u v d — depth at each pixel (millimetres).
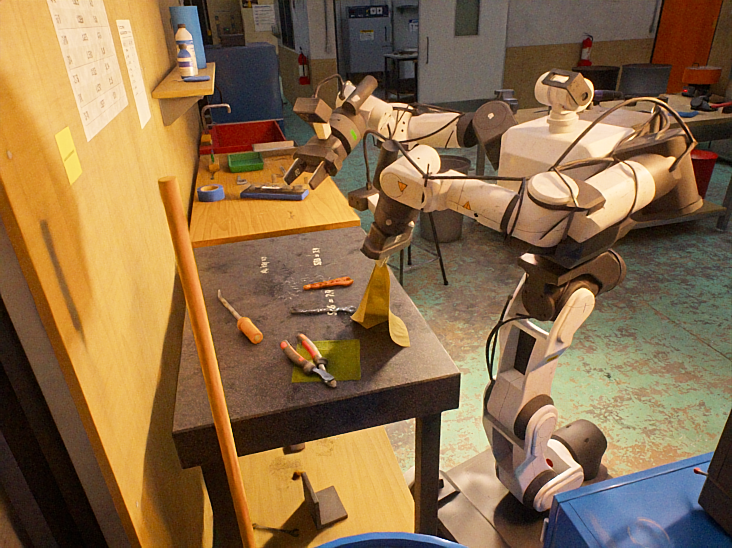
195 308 720
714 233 3884
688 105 3837
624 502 864
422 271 3513
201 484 1504
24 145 626
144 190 1329
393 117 1361
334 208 2115
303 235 1817
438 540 795
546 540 935
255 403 1036
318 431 1065
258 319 1324
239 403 1038
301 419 1039
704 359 2536
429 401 1109
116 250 970
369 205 1069
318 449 1764
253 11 14822
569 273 1186
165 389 1213
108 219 948
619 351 2621
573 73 974
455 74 7800
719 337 2695
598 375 2459
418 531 1372
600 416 2215
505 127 1199
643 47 8458
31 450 866
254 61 4008
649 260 3524
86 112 910
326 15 7012
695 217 3768
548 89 1039
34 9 732
